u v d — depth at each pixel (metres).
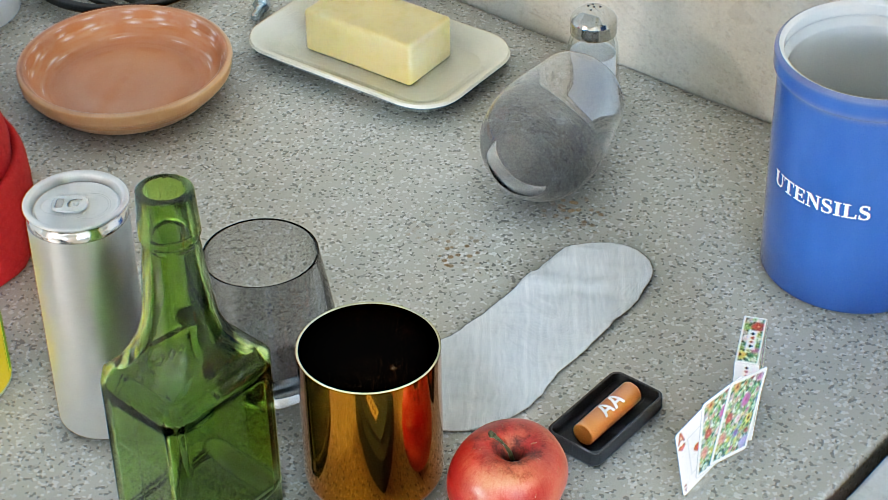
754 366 1.135
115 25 1.535
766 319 1.166
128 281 1.122
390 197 1.373
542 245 1.326
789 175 1.231
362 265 1.311
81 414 1.162
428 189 1.380
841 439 1.167
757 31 1.412
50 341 1.142
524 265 1.308
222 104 1.473
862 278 1.241
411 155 1.414
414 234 1.338
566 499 1.131
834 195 1.211
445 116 1.455
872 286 1.245
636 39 1.491
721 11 1.425
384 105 1.468
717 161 1.402
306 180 1.392
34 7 1.595
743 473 1.146
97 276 1.103
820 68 1.275
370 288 1.291
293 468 1.155
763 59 1.421
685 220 1.346
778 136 1.233
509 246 1.325
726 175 1.388
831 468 1.148
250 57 1.526
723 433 1.133
